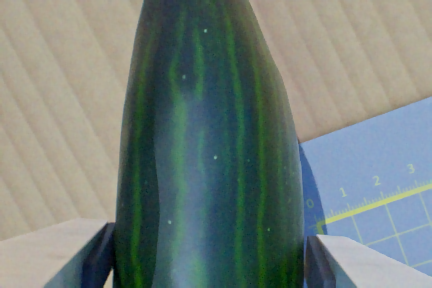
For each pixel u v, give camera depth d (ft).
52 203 0.817
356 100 0.764
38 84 0.802
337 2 0.755
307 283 0.557
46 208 0.819
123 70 0.789
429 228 0.763
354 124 0.760
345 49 0.759
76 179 0.810
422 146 0.753
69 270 0.420
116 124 0.797
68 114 0.802
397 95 0.759
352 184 0.767
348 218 0.771
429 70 0.752
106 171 0.805
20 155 0.814
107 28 0.786
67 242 0.468
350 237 0.774
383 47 0.755
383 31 0.753
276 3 0.762
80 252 0.452
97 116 0.799
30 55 0.799
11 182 0.820
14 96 0.807
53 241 0.467
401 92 0.758
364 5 0.752
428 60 0.751
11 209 0.824
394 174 0.760
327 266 0.506
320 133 0.773
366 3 0.751
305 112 0.772
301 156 0.769
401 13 0.749
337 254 0.505
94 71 0.793
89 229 0.520
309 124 0.773
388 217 0.766
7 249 0.432
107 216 0.811
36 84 0.802
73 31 0.790
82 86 0.797
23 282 0.360
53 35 0.793
